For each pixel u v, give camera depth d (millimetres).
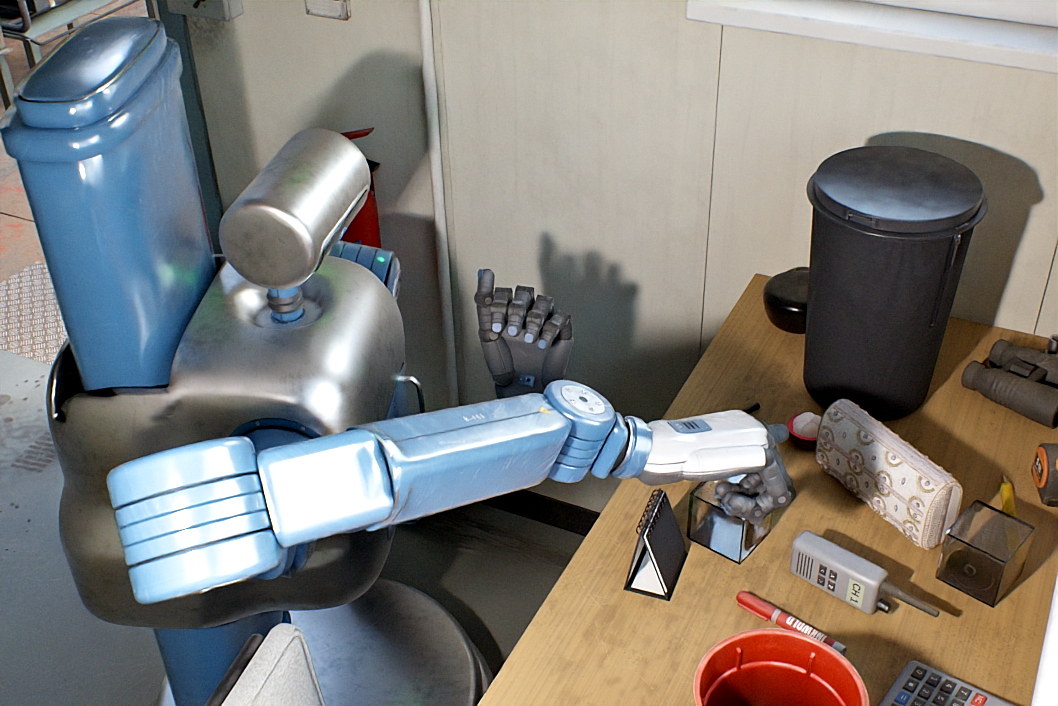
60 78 1320
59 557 2619
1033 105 1753
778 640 1247
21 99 1282
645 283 2220
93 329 1420
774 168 1984
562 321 1667
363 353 1522
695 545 1571
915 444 1724
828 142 1920
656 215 2132
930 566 1533
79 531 1551
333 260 1632
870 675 1396
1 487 2806
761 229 2055
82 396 1459
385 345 1594
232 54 2359
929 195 1599
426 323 2516
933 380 1844
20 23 4342
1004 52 1636
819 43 1841
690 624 1463
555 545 2619
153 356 1465
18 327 3338
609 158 2111
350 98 2290
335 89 2294
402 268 2464
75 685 2339
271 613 1929
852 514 1612
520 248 2303
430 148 2238
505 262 2337
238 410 1445
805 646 1239
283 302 1520
